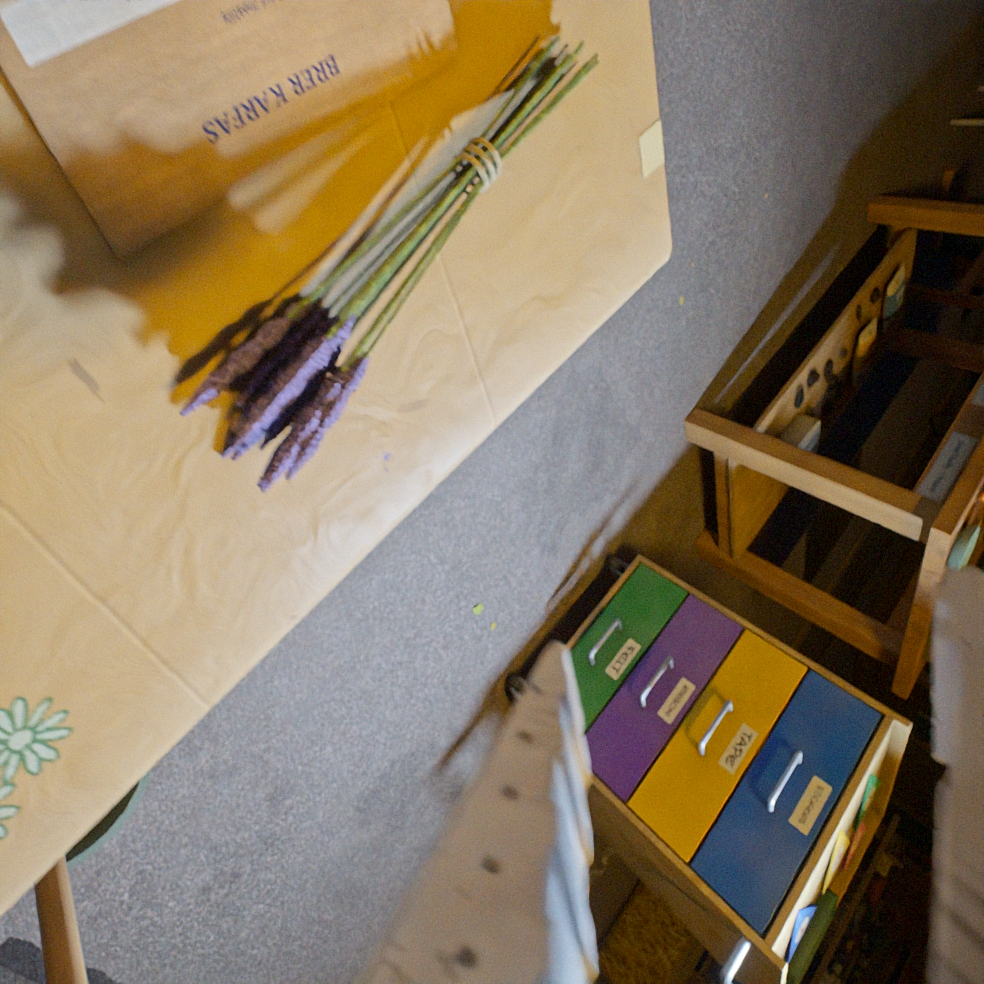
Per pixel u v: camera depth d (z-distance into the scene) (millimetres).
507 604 1631
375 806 1521
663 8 1345
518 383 388
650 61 379
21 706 248
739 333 2039
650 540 2058
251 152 240
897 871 5657
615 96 368
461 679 1597
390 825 1585
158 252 232
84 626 255
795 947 1285
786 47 1715
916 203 2343
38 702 252
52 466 230
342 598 1249
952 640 79
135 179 217
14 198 199
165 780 1099
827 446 3010
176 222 230
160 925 1188
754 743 1383
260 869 1324
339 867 1500
